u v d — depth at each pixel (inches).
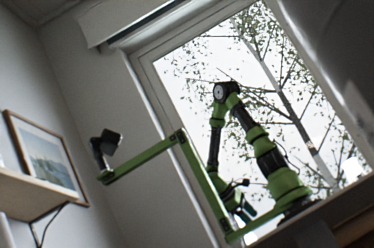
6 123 110.77
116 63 149.28
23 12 150.72
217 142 90.81
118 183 137.82
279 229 70.49
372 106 13.13
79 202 119.13
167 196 134.43
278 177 80.60
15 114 114.22
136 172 137.93
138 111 143.39
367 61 12.88
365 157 135.06
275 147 83.33
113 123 143.55
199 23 155.63
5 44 132.00
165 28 154.47
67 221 111.54
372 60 12.76
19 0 148.19
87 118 145.39
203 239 129.36
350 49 13.26
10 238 76.47
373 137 13.65
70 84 149.72
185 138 85.72
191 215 131.79
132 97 145.04
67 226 110.36
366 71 12.98
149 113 142.69
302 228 76.58
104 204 133.80
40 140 119.68
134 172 138.03
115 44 149.17
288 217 77.46
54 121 133.80
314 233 77.13
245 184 90.39
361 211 89.70
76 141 139.68
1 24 136.42
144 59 155.01
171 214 132.75
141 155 86.55
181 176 136.47
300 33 15.40
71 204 117.48
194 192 139.65
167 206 133.59
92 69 150.02
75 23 155.95
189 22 156.16
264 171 81.82
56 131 131.60
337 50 13.69
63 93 149.19
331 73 14.44
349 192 72.03
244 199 92.64
